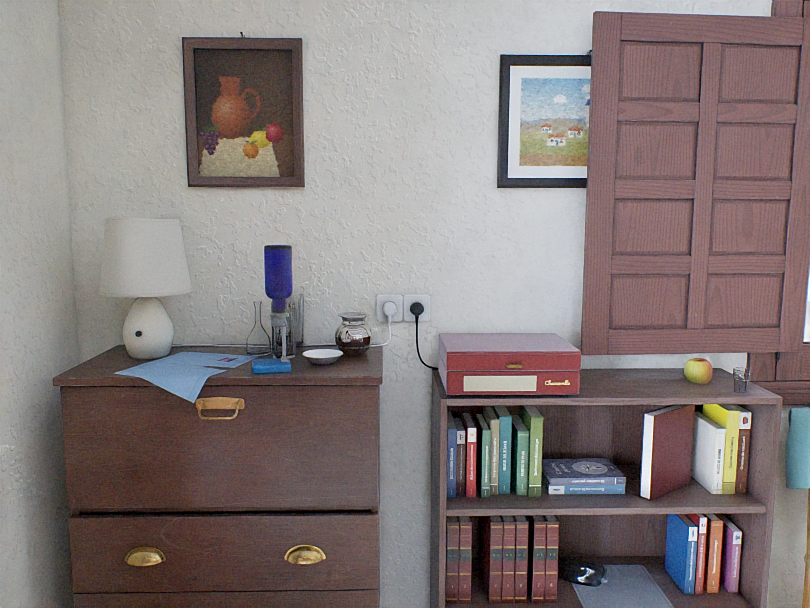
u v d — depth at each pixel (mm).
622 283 1999
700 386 1922
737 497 1918
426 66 2008
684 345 2040
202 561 1758
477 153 2045
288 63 1989
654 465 1885
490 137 2040
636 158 1955
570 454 2155
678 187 1975
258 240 2061
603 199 1958
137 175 2026
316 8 1978
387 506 2183
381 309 2085
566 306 2113
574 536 2191
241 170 2027
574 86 2020
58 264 1961
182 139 2016
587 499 1902
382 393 2134
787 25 1944
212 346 2058
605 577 2053
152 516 1744
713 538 1972
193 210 2044
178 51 1984
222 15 1974
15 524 1732
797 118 1982
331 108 2016
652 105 1937
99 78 1987
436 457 1935
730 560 1988
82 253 2052
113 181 2027
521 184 2042
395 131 2030
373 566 1772
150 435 1711
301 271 2077
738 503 1878
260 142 2017
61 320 1979
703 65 1936
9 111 1706
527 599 1957
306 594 1778
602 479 1932
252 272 2073
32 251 1816
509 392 1799
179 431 1711
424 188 2054
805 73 1967
